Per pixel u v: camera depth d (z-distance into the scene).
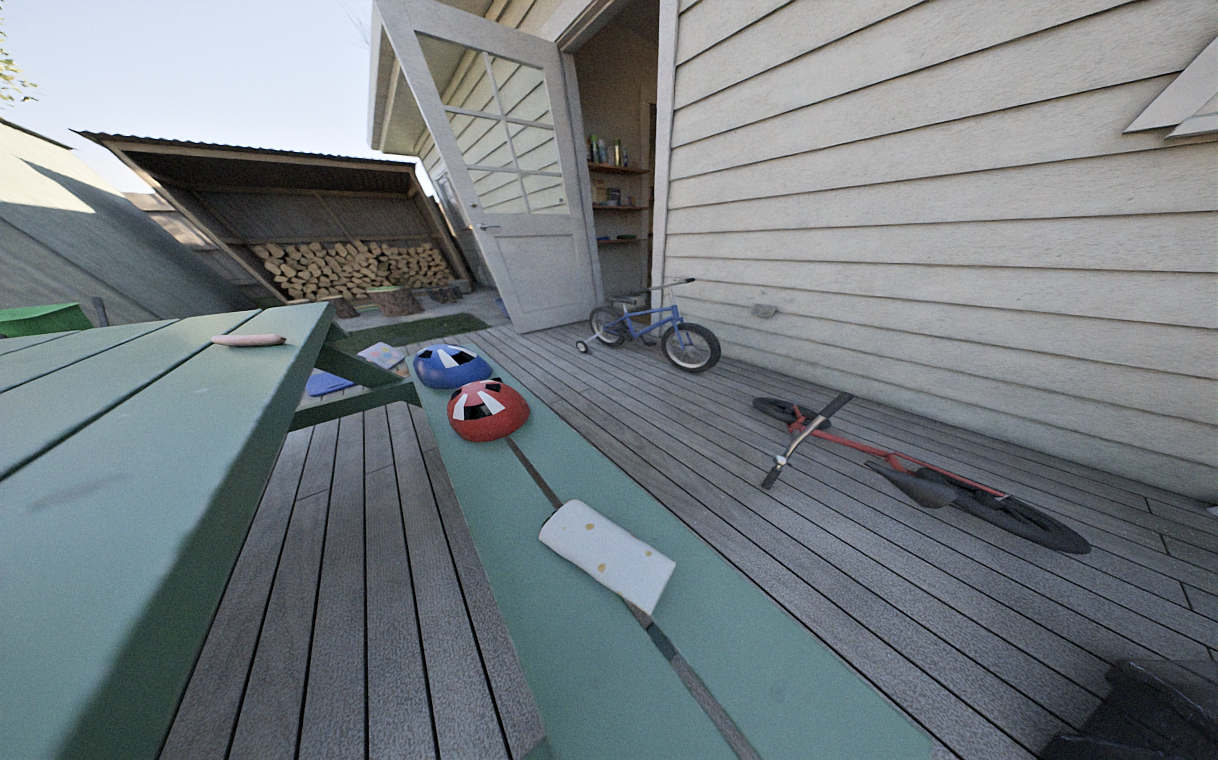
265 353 0.411
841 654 0.511
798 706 0.237
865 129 0.832
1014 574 0.616
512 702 0.471
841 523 0.736
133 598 0.123
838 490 0.831
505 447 0.547
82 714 0.094
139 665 0.110
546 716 0.237
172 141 2.316
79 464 0.205
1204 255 0.589
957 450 0.957
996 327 0.860
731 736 0.431
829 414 0.682
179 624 0.127
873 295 1.035
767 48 0.890
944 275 0.882
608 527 0.351
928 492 0.649
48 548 0.146
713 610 0.299
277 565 0.694
